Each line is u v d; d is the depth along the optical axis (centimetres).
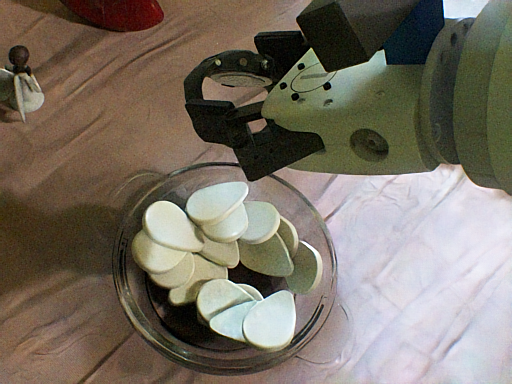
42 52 79.4
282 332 59.9
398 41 32.8
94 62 79.7
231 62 43.2
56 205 69.2
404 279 70.3
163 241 63.4
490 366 66.7
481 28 29.6
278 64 45.1
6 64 70.9
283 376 63.2
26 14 82.0
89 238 67.8
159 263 62.9
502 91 28.0
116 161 73.0
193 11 86.4
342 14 27.3
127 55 81.0
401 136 32.4
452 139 33.9
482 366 66.6
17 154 71.8
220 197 67.0
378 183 76.2
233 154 75.6
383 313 68.0
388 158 33.6
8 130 73.2
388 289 69.4
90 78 78.4
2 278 64.4
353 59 28.5
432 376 65.3
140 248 62.6
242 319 62.0
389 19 29.1
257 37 46.3
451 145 33.9
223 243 67.4
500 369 66.7
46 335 62.2
